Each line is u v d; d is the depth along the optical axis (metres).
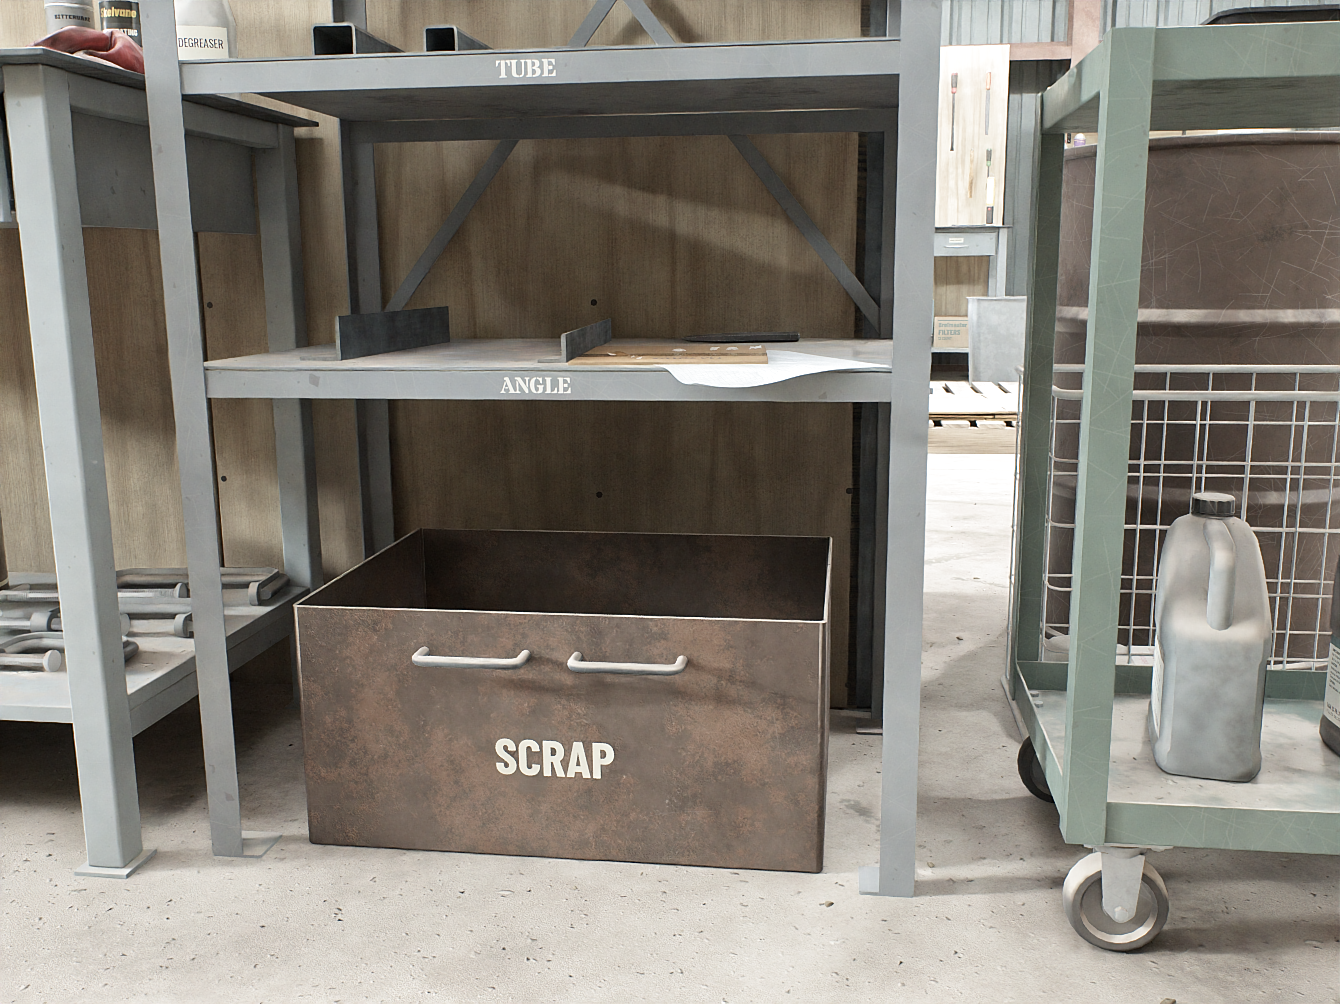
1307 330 1.958
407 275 1.851
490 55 1.248
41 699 1.420
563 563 1.837
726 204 1.786
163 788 1.659
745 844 1.414
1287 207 1.925
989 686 2.033
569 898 1.360
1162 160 1.977
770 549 1.790
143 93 1.445
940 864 1.431
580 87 1.492
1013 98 7.623
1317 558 2.051
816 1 1.717
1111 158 1.071
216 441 1.966
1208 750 1.316
